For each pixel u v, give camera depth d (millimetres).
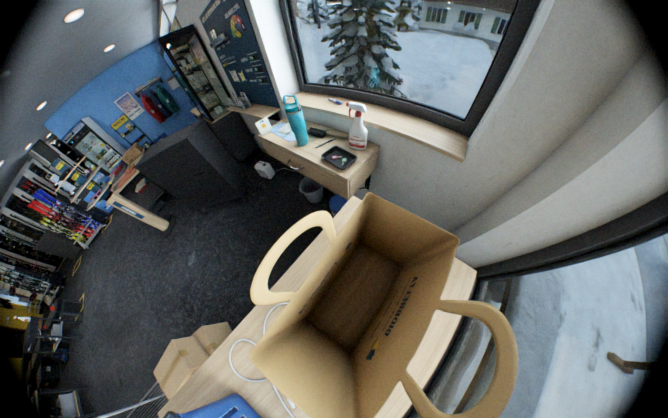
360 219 312
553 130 229
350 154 744
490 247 521
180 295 1195
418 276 265
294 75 970
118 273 1355
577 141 172
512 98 272
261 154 2271
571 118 174
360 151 780
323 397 137
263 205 1710
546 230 291
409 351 137
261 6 516
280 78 907
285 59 841
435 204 822
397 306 272
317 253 500
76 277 1309
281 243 97
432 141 586
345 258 414
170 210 1904
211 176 1270
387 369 147
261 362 142
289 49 811
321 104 883
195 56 1220
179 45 984
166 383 439
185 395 246
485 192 543
